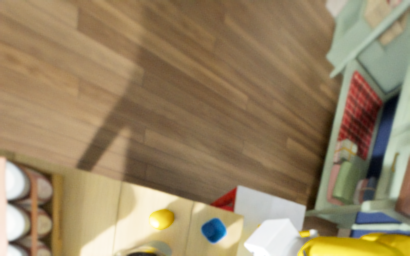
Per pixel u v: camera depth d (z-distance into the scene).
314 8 1.377
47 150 0.854
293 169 1.549
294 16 1.313
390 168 0.982
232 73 1.181
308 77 1.459
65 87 0.846
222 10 1.092
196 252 0.531
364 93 1.494
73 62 0.844
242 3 1.137
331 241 0.164
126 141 0.986
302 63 1.411
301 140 1.535
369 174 1.763
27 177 0.304
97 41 0.869
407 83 0.962
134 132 0.996
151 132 1.032
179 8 0.993
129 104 0.965
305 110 1.501
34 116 0.817
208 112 1.155
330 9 1.432
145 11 0.930
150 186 1.076
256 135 1.336
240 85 1.219
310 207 1.722
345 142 1.391
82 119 0.891
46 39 0.794
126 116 0.968
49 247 0.376
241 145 1.295
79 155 0.909
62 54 0.824
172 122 1.072
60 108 0.850
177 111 1.074
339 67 1.464
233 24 1.133
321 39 1.454
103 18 0.865
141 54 0.952
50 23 0.792
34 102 0.810
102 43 0.878
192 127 1.127
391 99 1.671
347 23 1.480
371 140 1.676
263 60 1.262
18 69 0.773
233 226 0.573
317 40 1.438
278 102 1.373
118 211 0.426
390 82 1.607
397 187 0.934
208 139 1.183
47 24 0.788
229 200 0.757
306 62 1.426
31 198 0.315
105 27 0.873
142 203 0.446
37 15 0.772
